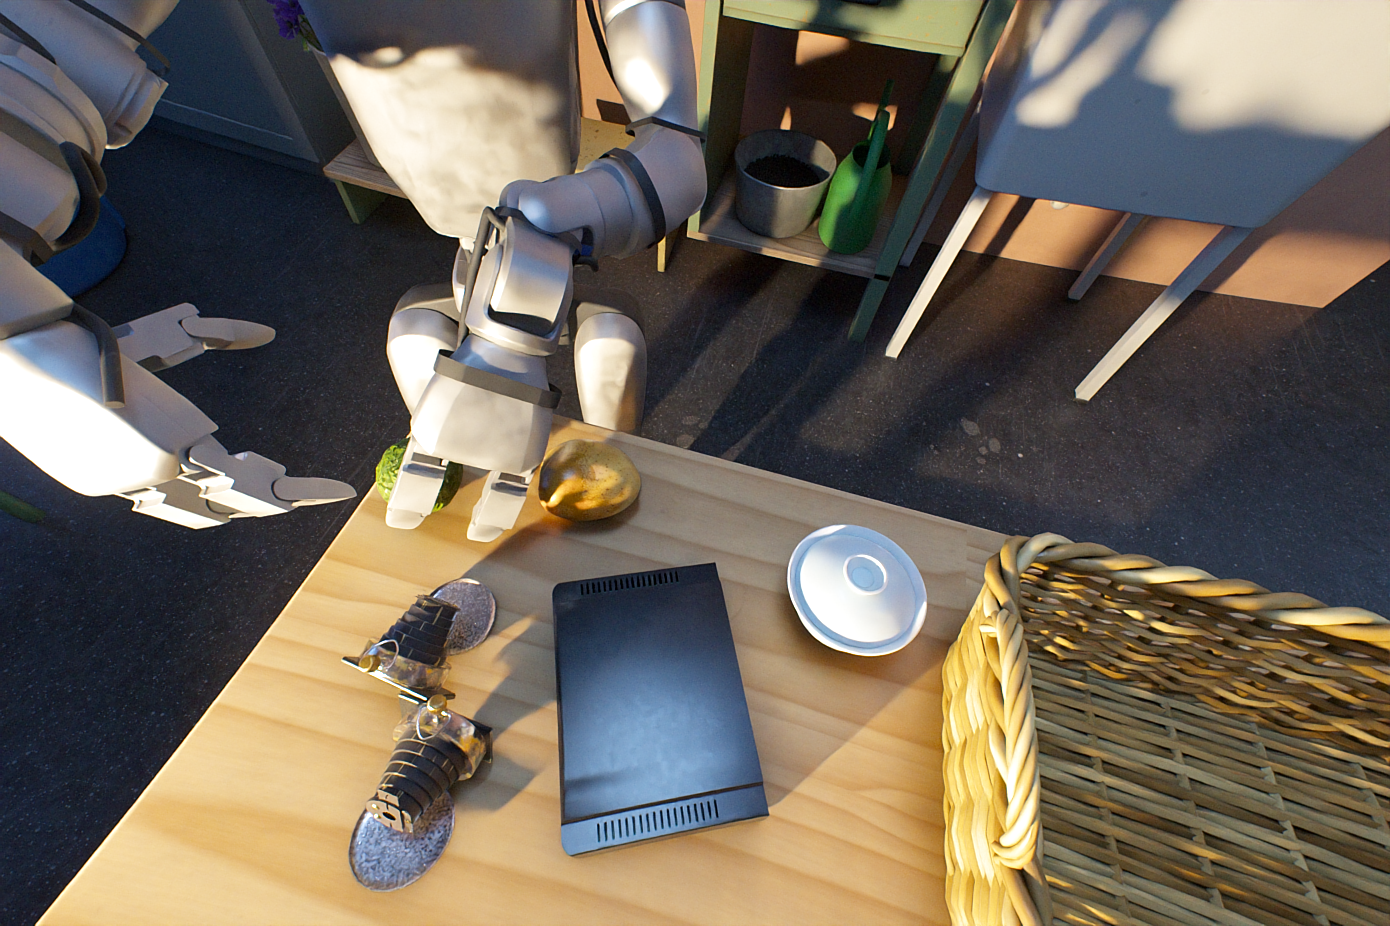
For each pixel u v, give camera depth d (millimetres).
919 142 1774
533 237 403
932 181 1393
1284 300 1974
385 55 505
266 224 1903
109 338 335
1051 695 463
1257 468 1628
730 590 499
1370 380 1813
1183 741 457
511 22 493
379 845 391
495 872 391
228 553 1330
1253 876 418
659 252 1861
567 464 483
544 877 390
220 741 423
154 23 454
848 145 1901
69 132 371
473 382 396
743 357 1739
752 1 1235
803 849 407
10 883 1043
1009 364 1786
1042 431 1656
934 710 459
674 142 487
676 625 445
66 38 400
